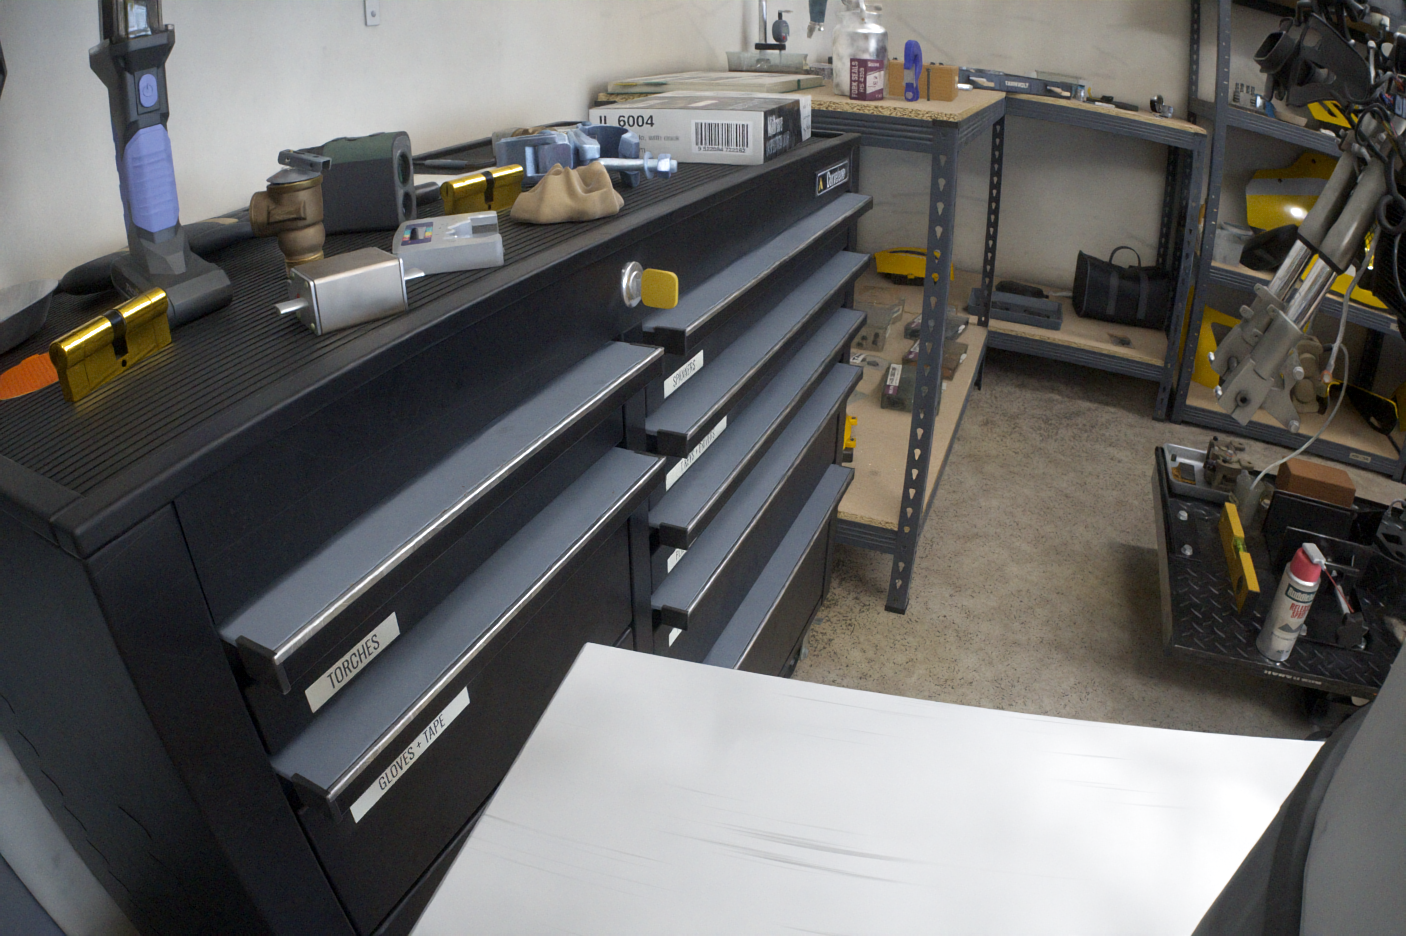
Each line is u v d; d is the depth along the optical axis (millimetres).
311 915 382
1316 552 973
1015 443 2173
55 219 610
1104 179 2556
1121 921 201
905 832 242
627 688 305
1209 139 2293
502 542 496
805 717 289
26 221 582
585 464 568
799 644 1303
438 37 1013
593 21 1329
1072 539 1770
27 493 261
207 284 451
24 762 588
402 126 1006
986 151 2713
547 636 568
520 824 251
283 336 416
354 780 358
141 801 377
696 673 311
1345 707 1092
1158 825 230
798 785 262
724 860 238
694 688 304
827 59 2560
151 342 407
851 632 1540
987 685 1394
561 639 587
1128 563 1679
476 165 871
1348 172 990
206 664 305
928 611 1582
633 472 586
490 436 457
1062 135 2554
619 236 536
